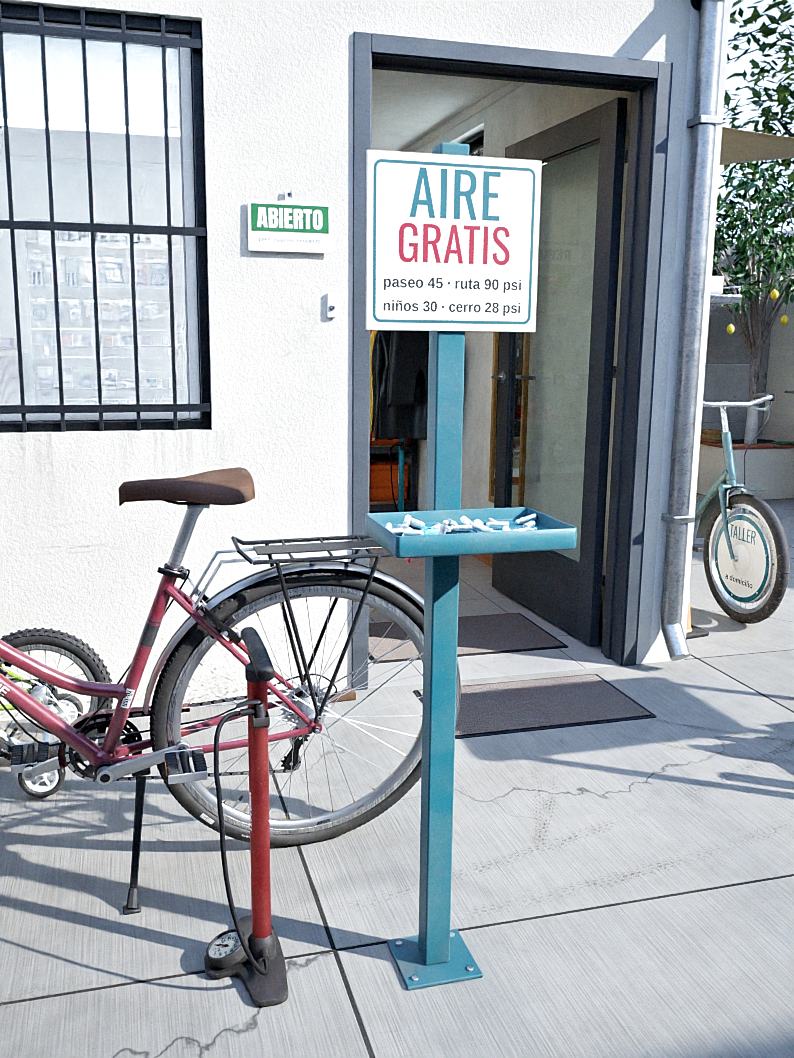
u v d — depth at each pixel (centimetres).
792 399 813.9
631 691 329.2
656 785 259.5
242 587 200.4
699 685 335.6
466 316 159.7
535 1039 164.5
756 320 768.8
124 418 297.3
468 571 498.0
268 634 316.5
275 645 317.8
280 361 300.8
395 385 514.2
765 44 860.2
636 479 341.2
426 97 485.0
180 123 286.3
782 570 381.9
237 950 178.7
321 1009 171.3
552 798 251.5
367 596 211.0
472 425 529.7
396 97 485.6
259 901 179.9
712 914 201.0
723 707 315.5
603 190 348.8
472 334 523.8
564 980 179.8
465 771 266.8
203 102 283.5
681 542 342.6
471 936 192.9
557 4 303.1
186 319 297.3
